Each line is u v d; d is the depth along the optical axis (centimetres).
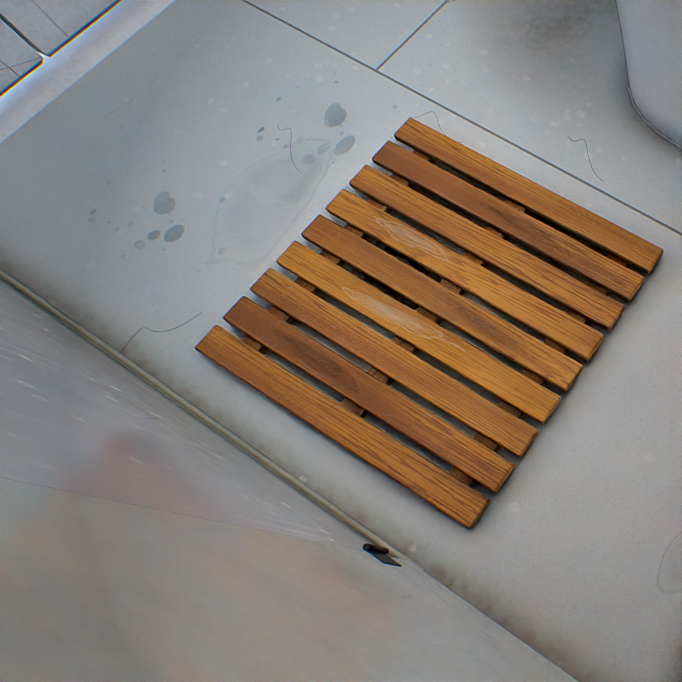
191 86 94.9
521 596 70.1
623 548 71.9
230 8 100.4
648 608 69.7
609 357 79.9
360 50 97.4
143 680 17.3
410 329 78.0
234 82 95.2
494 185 85.3
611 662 67.8
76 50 96.8
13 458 30.6
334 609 33.7
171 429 60.3
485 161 86.7
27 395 41.6
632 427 76.8
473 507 70.6
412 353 78.7
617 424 76.9
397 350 77.1
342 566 43.8
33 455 32.5
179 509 39.2
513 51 97.3
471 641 47.2
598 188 88.6
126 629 19.2
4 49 89.4
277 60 96.7
